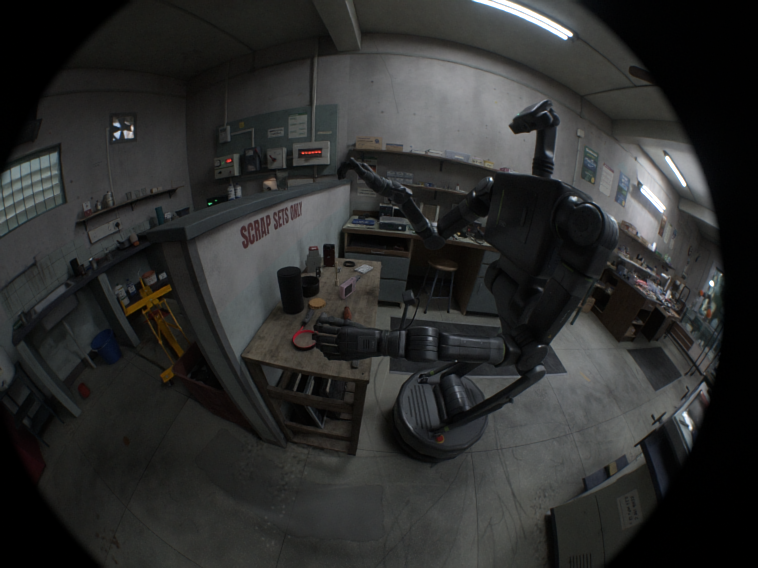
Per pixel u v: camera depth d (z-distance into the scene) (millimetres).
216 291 449
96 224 1023
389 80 1392
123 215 1333
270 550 452
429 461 852
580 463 584
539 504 498
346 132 1763
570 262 283
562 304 309
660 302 901
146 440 734
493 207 541
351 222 1915
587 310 2025
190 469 700
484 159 1659
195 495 587
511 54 831
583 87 637
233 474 752
